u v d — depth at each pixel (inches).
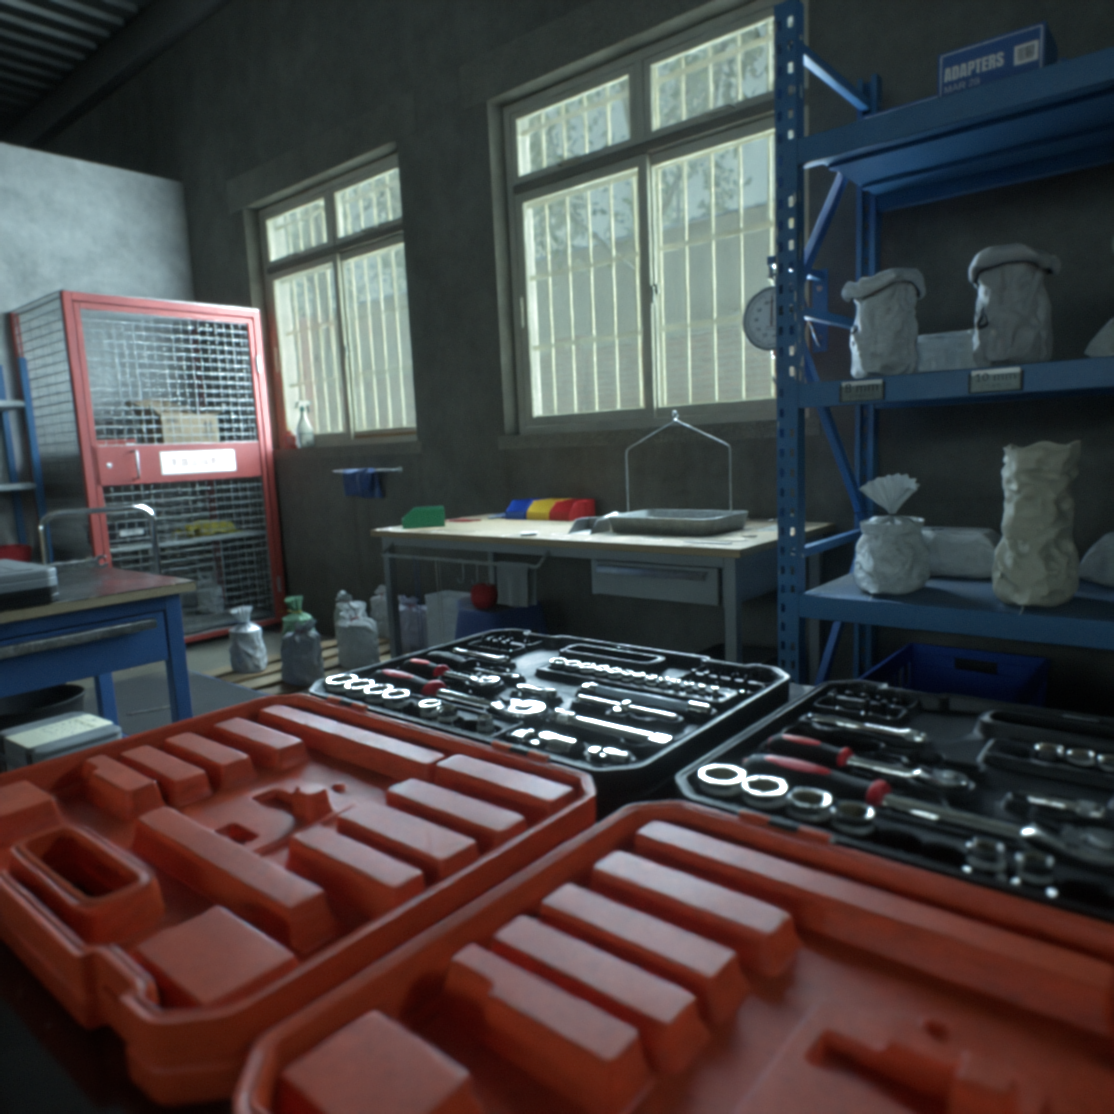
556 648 41.65
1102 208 82.96
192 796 26.03
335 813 24.31
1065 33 82.96
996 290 68.62
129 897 18.82
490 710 31.79
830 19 97.42
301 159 167.53
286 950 17.90
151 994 15.43
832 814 20.93
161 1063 14.57
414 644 145.01
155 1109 14.69
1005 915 16.82
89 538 174.55
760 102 108.23
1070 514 70.03
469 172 138.31
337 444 179.67
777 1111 12.85
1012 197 87.89
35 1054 16.22
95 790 26.27
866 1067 14.05
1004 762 24.59
